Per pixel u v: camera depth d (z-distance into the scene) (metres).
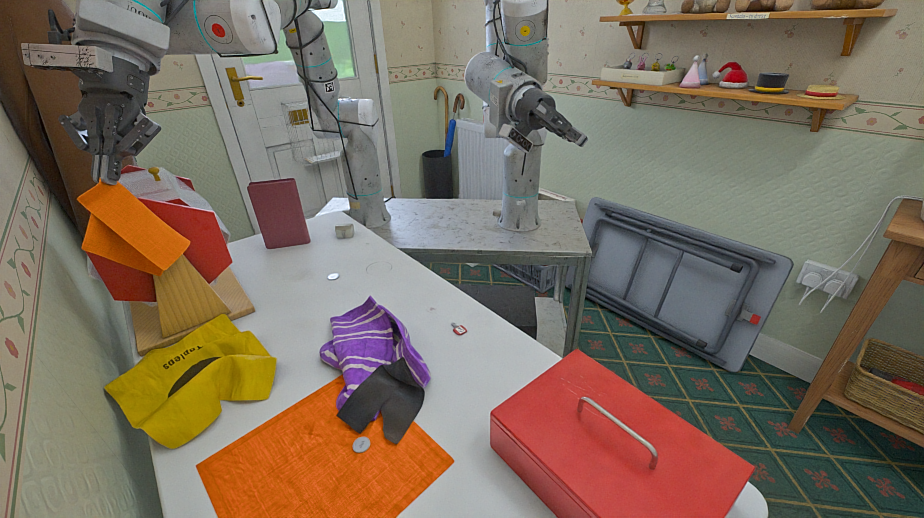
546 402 0.531
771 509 1.171
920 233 0.984
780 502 1.187
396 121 2.564
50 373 0.485
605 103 1.807
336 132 1.275
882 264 1.051
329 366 0.698
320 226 1.182
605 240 1.957
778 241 1.485
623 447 0.473
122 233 0.588
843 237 1.338
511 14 0.836
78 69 0.510
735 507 0.484
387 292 0.886
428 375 0.609
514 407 0.525
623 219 1.849
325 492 0.510
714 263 1.621
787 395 1.518
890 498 1.190
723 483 0.434
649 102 1.660
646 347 1.754
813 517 1.150
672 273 1.675
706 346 1.644
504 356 0.710
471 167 2.527
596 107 1.847
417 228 1.419
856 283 1.355
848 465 1.279
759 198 1.482
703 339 1.669
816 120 1.234
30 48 0.495
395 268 0.971
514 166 1.284
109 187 0.574
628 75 1.501
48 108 0.839
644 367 1.655
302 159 2.271
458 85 2.498
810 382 1.564
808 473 1.260
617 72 1.529
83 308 0.750
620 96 1.671
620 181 1.887
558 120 0.762
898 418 1.177
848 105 1.129
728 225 1.596
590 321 1.912
